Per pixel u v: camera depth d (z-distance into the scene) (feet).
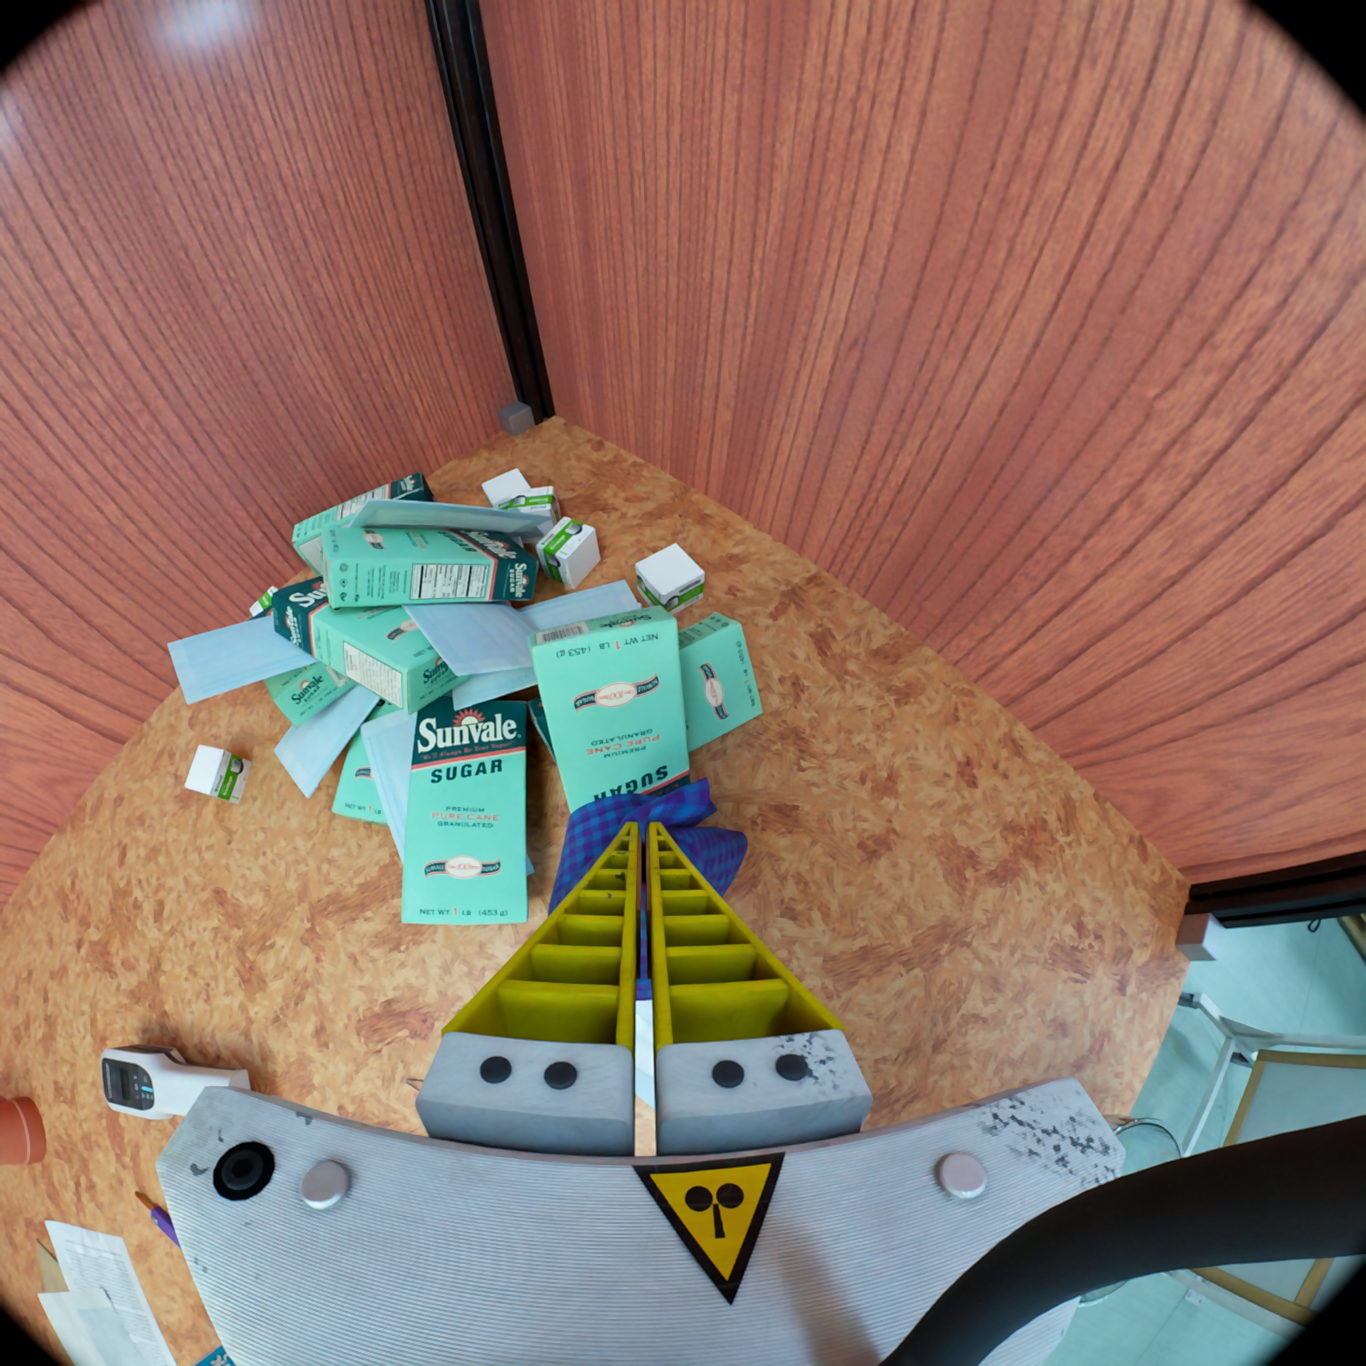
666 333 1.296
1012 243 0.525
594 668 0.883
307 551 1.421
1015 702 1.306
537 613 1.324
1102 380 0.582
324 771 1.081
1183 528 0.617
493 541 1.299
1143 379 0.519
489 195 1.102
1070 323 0.556
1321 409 0.281
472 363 1.695
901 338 0.837
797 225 0.774
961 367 0.788
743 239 0.883
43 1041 0.713
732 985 0.226
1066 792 1.217
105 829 1.158
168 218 0.548
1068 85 0.250
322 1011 0.969
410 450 1.771
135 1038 0.826
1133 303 0.445
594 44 0.579
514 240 1.301
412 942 1.078
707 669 1.156
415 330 1.405
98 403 0.710
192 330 0.818
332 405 1.368
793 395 1.173
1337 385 0.237
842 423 1.130
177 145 0.420
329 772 1.297
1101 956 0.973
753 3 0.380
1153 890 1.038
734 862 0.929
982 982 0.991
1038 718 1.263
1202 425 0.478
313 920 1.087
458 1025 0.182
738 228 0.865
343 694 1.218
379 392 1.480
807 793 1.260
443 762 1.053
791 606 1.544
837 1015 0.989
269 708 1.403
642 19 0.486
